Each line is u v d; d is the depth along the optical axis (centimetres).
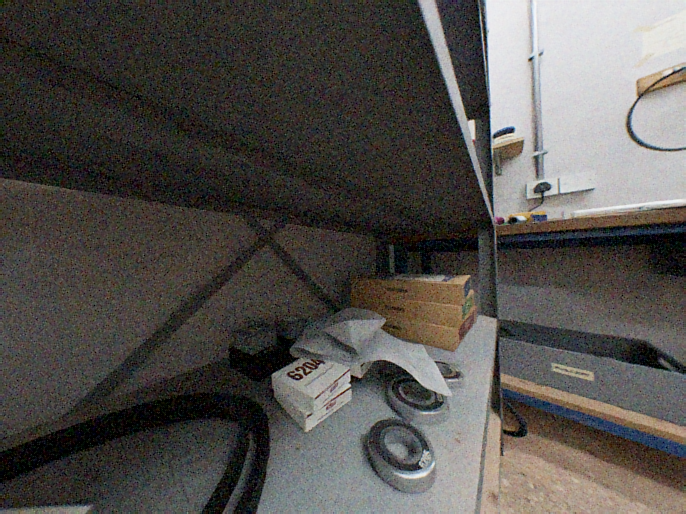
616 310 70.1
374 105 13.3
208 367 30.4
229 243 36.8
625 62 68.3
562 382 54.0
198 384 26.2
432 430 18.6
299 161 20.7
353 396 23.4
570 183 74.5
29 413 21.0
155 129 13.2
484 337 40.1
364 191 30.1
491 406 54.7
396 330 41.3
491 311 54.4
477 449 16.7
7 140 16.4
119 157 19.4
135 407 18.3
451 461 15.7
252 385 25.8
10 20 8.4
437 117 14.6
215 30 8.9
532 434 56.0
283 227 43.8
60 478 14.9
